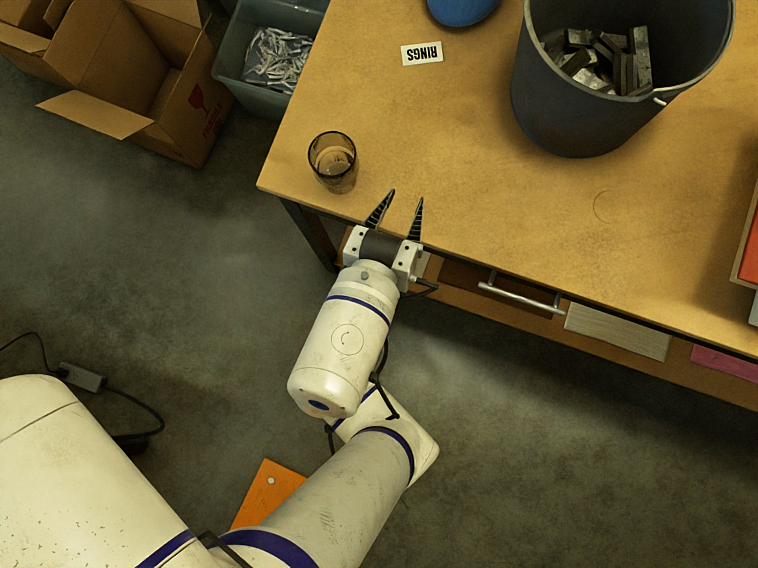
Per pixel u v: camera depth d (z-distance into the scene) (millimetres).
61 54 1593
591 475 1829
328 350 784
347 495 607
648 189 1090
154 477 1867
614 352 1727
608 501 1816
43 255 1991
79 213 2010
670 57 1020
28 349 1942
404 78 1138
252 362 1914
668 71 1028
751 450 1826
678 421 1846
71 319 1954
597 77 1056
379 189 1105
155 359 1925
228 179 2012
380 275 847
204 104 1868
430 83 1135
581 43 1055
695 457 1828
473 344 1902
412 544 1813
